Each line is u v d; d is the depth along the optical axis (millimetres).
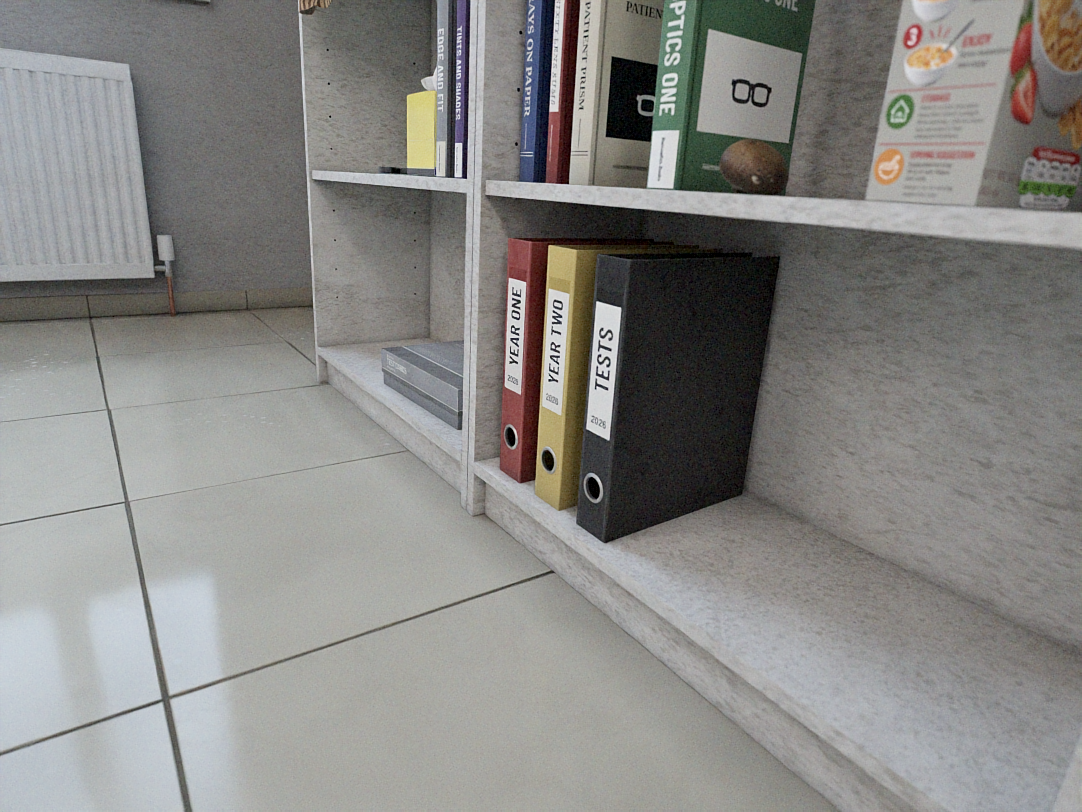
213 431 1253
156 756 561
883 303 729
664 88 627
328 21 1371
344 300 1552
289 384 1553
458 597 799
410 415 1139
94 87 1871
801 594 688
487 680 669
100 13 1905
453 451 1017
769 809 546
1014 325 629
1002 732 521
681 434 794
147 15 1966
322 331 1544
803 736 568
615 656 714
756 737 612
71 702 612
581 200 698
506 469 928
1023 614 655
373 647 706
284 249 2362
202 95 2097
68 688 627
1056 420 612
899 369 724
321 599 780
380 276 1585
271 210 2303
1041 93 433
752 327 819
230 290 2293
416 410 1163
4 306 1962
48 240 1905
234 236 2261
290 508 985
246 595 779
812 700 543
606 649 724
